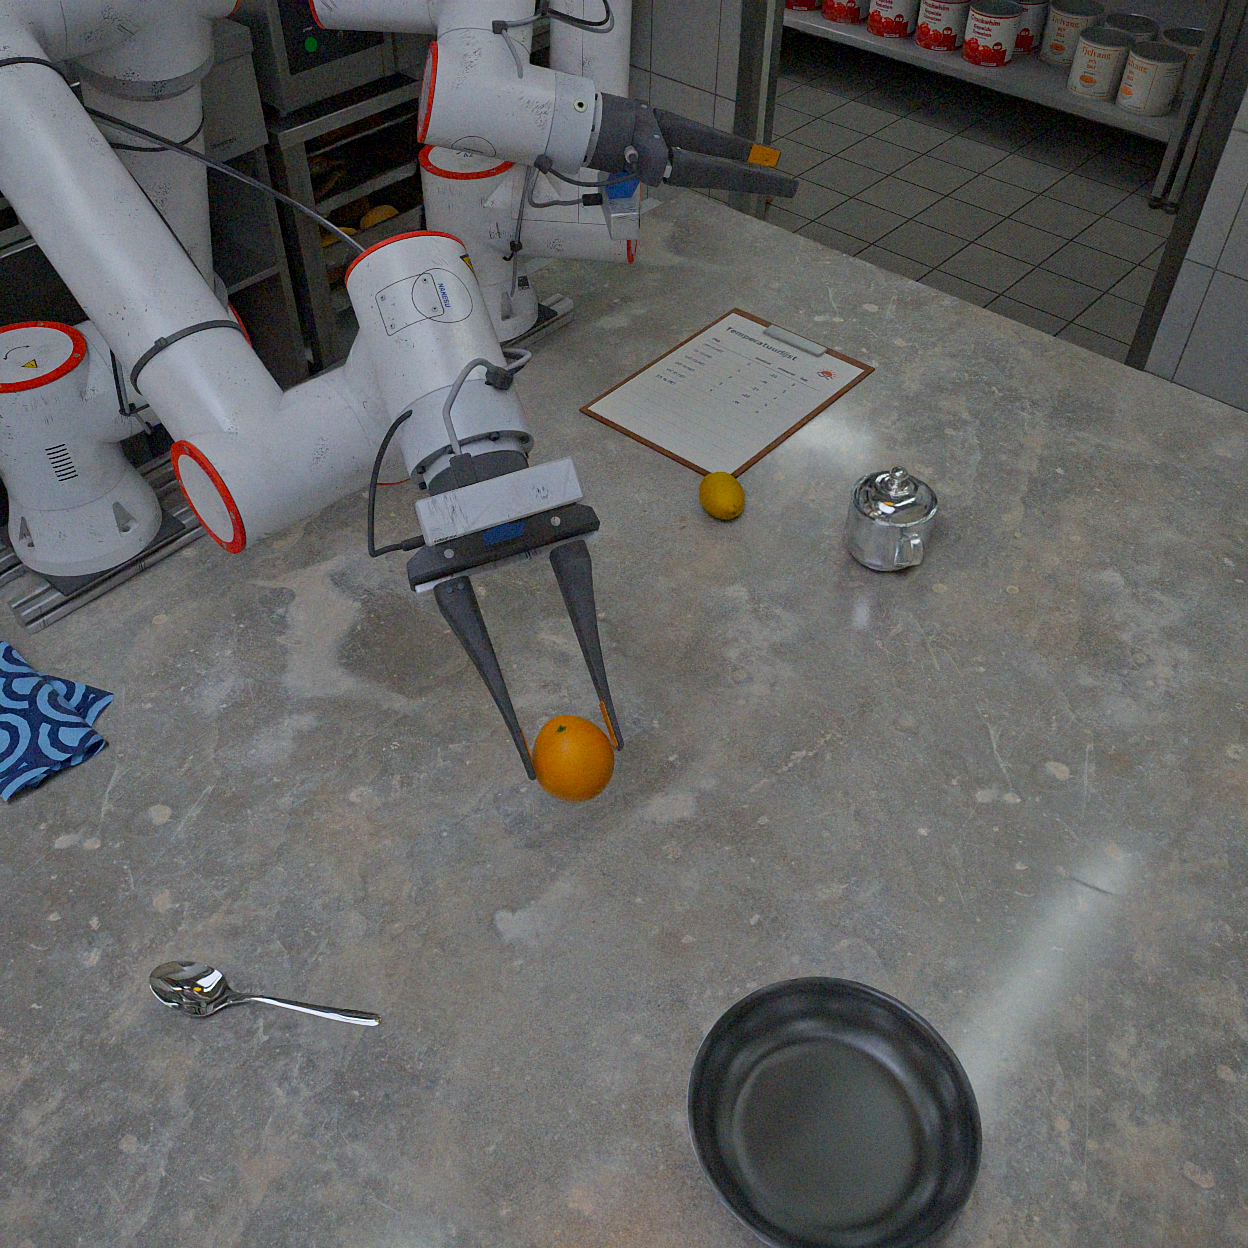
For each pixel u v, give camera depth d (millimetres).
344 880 1009
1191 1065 903
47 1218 817
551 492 661
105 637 1204
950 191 3578
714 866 1023
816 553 1304
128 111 938
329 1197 830
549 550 723
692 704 1150
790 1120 866
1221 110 2107
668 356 1565
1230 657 1201
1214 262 2257
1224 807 1071
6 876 1008
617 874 1016
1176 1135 865
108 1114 868
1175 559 1304
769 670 1182
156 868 1015
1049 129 3901
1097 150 3793
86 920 979
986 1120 872
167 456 1363
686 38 2785
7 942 964
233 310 1206
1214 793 1082
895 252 3313
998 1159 853
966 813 1064
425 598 1249
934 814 1063
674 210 1860
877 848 1037
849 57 4318
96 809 1057
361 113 2282
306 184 2316
